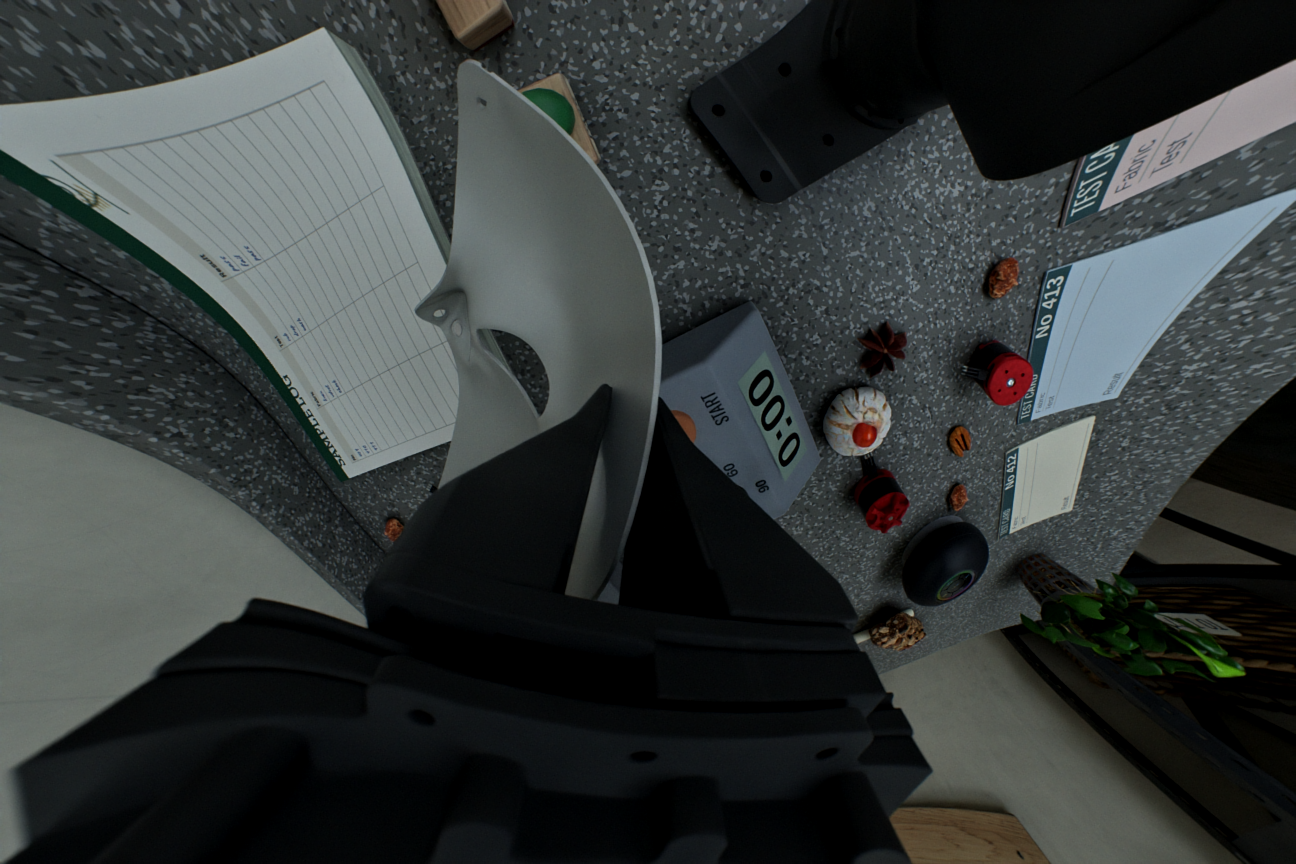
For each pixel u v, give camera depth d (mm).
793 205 210
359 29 162
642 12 159
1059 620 334
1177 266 221
